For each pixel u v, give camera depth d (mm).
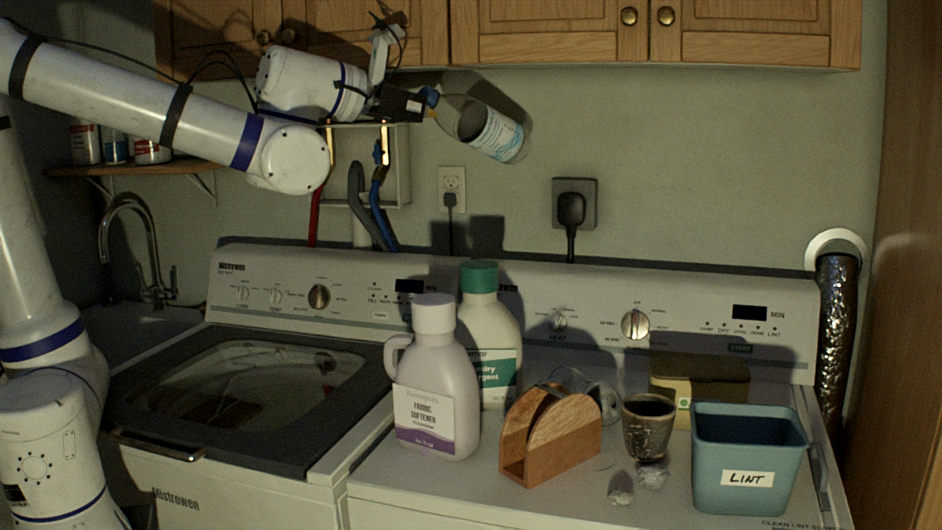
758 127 1422
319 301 1611
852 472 1387
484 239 1700
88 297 2103
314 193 1680
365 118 1719
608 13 1164
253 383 1659
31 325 983
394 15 1285
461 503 957
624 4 1143
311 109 1092
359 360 1490
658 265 1575
